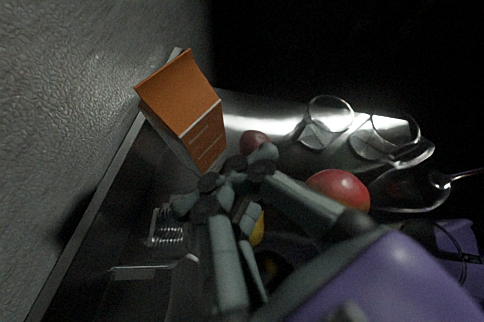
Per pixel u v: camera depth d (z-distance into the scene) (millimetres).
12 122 162
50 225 212
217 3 724
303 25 1691
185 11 427
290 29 1743
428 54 1718
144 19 300
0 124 155
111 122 272
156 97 166
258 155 110
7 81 154
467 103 1667
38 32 169
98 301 272
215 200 93
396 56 1500
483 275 339
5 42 149
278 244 324
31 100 173
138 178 315
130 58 286
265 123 433
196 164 257
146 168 333
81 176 240
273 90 1630
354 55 1556
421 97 1674
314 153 404
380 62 1529
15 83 160
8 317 187
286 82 1679
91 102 234
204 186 105
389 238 56
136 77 307
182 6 410
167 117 174
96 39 225
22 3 155
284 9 1602
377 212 355
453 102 1665
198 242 88
